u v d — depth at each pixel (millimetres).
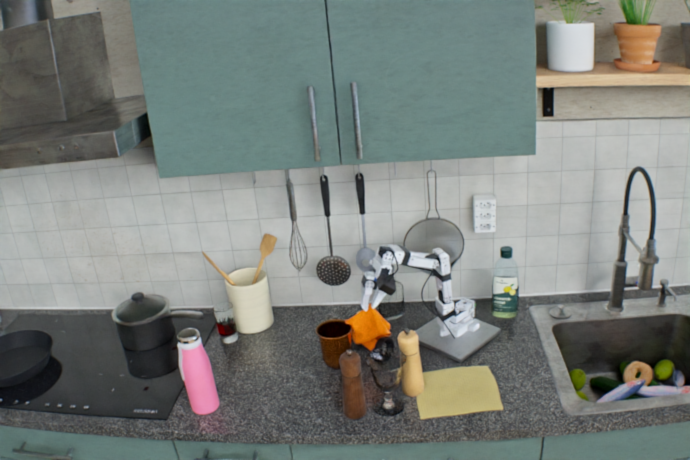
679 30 1480
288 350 1684
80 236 1909
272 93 1323
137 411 1460
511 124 1296
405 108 1307
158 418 1431
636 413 1267
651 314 1633
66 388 1567
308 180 1757
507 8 1200
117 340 1793
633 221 1702
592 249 1751
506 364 1517
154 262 1917
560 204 1707
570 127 1617
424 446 1354
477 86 1272
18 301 2045
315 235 1822
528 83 1257
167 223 1857
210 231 1852
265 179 1768
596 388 1653
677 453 1308
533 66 1241
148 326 1705
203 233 1858
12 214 1905
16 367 1668
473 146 1324
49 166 1821
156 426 1411
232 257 1880
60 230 1908
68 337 1829
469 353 1564
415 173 1717
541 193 1700
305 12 1247
